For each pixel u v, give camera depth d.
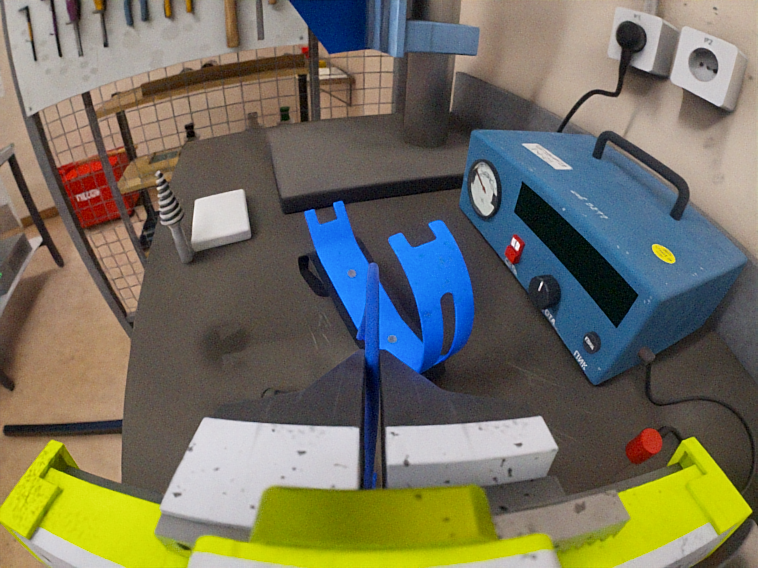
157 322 0.291
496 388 0.258
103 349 1.231
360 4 0.429
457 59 0.721
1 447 0.790
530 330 0.301
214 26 0.667
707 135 0.272
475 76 0.681
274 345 0.282
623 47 0.293
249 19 0.687
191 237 0.386
